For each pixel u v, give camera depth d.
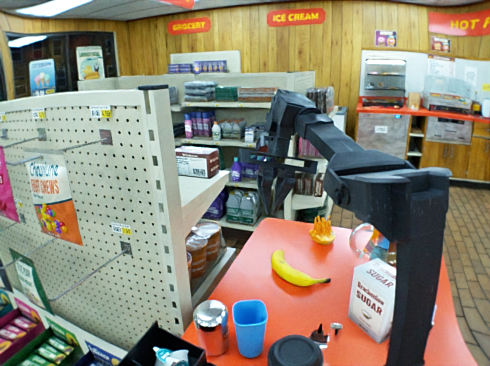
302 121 0.457
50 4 3.012
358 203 0.282
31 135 0.738
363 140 3.859
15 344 0.780
